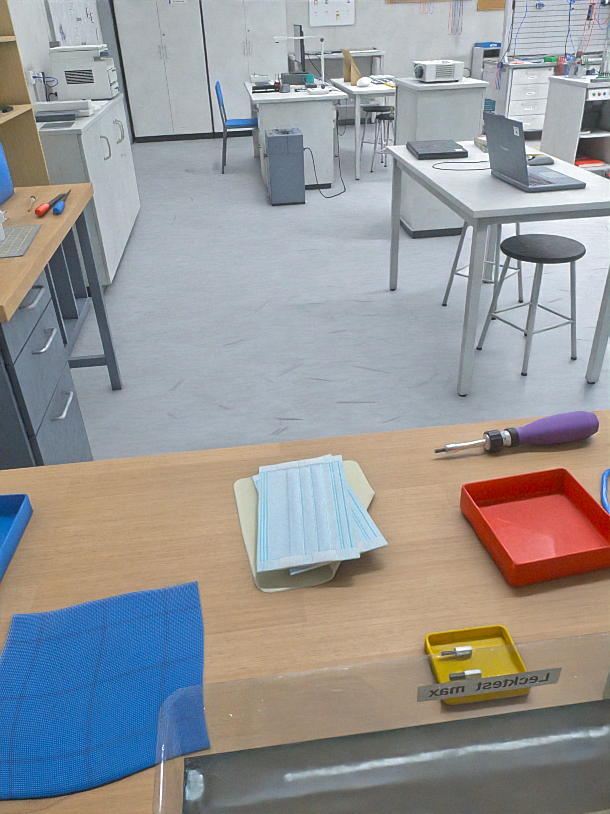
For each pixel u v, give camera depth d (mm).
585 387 2648
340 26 8399
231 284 3823
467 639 540
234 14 7721
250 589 600
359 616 568
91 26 6216
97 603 589
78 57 4231
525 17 7053
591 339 3021
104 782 451
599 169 5459
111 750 471
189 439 2433
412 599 582
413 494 708
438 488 715
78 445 1976
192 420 2547
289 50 8470
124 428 2516
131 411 2624
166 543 657
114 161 4197
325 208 5222
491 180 2561
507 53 7202
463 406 2559
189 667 528
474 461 755
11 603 596
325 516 651
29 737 481
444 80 4021
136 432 2489
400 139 4489
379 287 3690
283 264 4093
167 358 3021
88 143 3446
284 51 7986
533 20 7067
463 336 2500
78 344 3191
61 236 1891
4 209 2089
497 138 2462
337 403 2616
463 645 535
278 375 2837
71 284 3242
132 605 586
